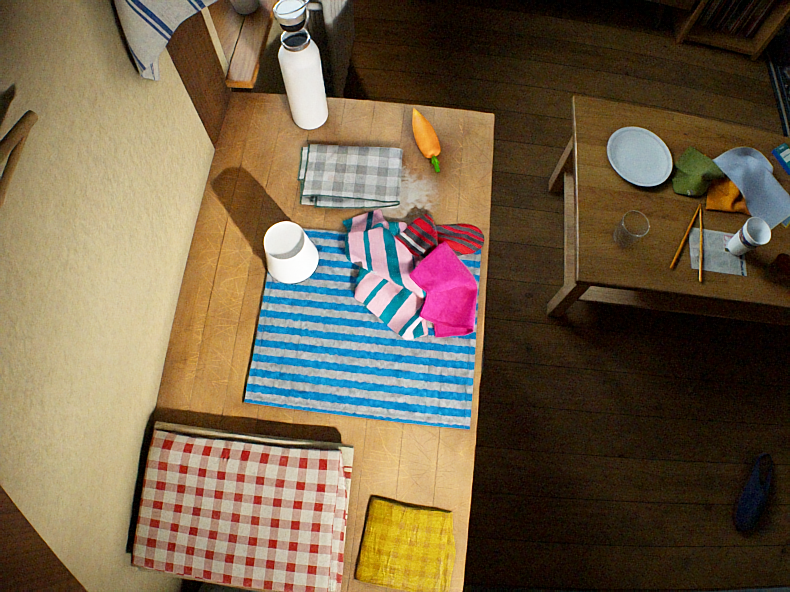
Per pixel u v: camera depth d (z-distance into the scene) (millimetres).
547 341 1836
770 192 1508
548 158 2045
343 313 996
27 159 531
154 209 865
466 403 952
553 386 1792
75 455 686
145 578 924
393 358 973
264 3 1154
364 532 887
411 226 1038
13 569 542
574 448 1733
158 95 816
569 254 1770
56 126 573
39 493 602
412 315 976
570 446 1735
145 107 781
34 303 577
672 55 2227
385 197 1061
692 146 1557
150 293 886
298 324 988
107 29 637
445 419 943
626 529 1657
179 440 882
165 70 824
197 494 864
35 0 485
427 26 2231
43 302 595
